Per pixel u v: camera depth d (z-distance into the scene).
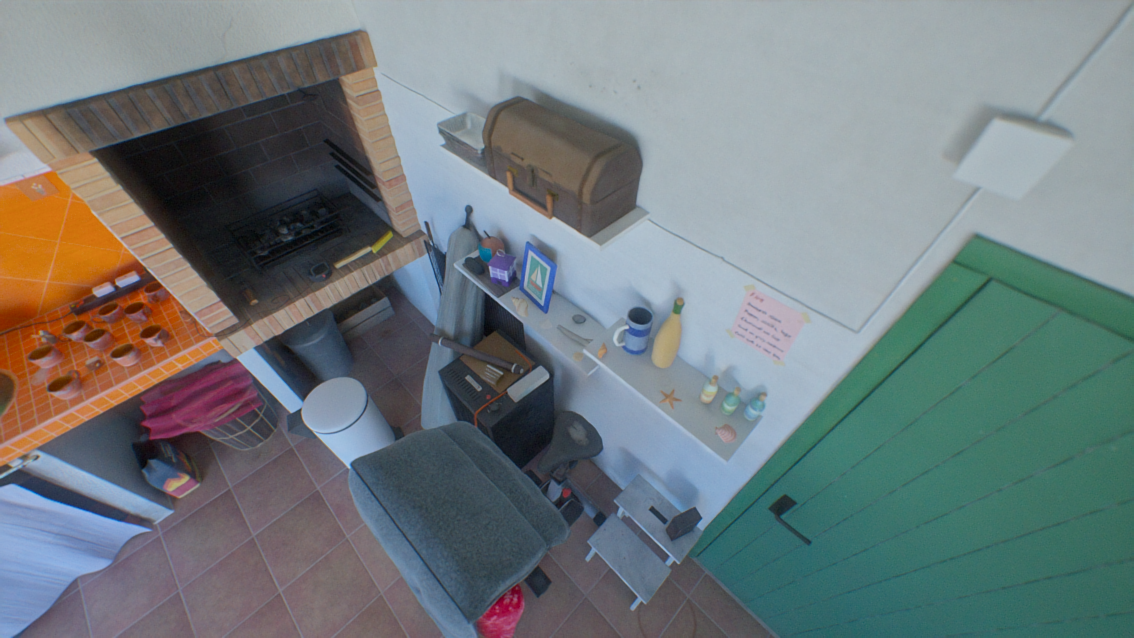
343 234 2.494
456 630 1.008
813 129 0.761
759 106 0.805
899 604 1.277
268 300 2.156
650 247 1.222
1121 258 0.574
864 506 1.166
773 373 1.143
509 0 1.104
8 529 1.777
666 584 2.155
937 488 0.972
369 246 2.386
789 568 1.616
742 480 1.522
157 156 2.012
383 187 2.264
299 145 2.412
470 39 1.297
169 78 1.420
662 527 1.862
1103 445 0.702
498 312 2.241
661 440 1.797
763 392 1.179
